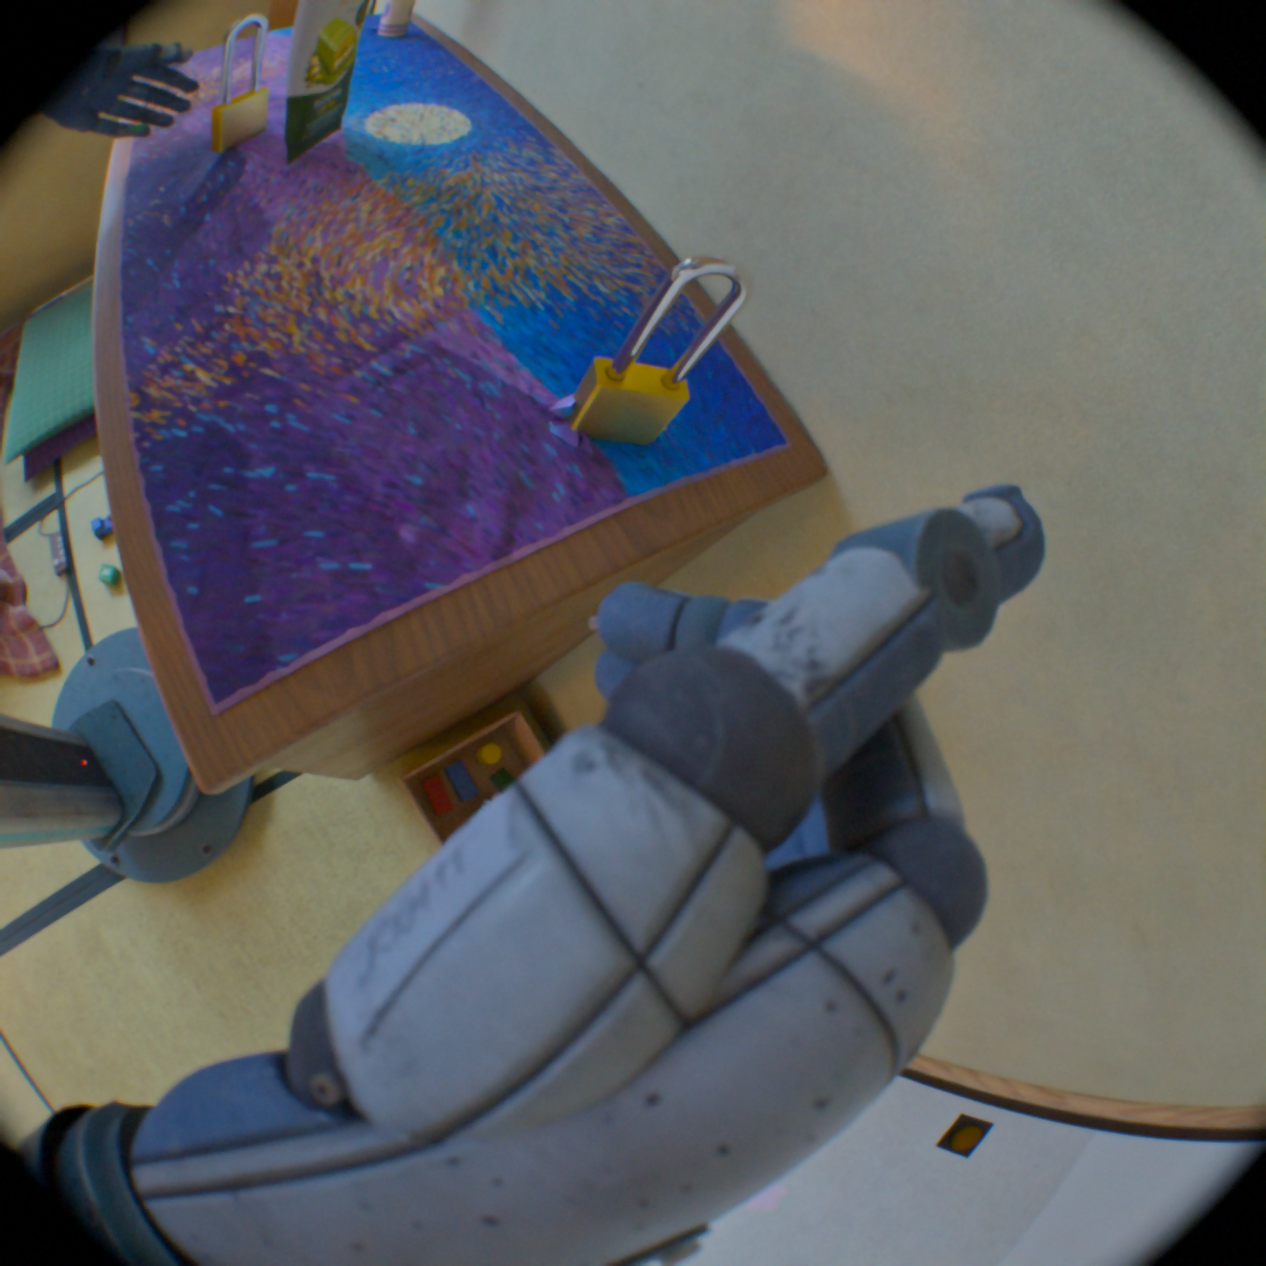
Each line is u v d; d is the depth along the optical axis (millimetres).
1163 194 115
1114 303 177
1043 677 315
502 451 284
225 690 205
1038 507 274
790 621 54
